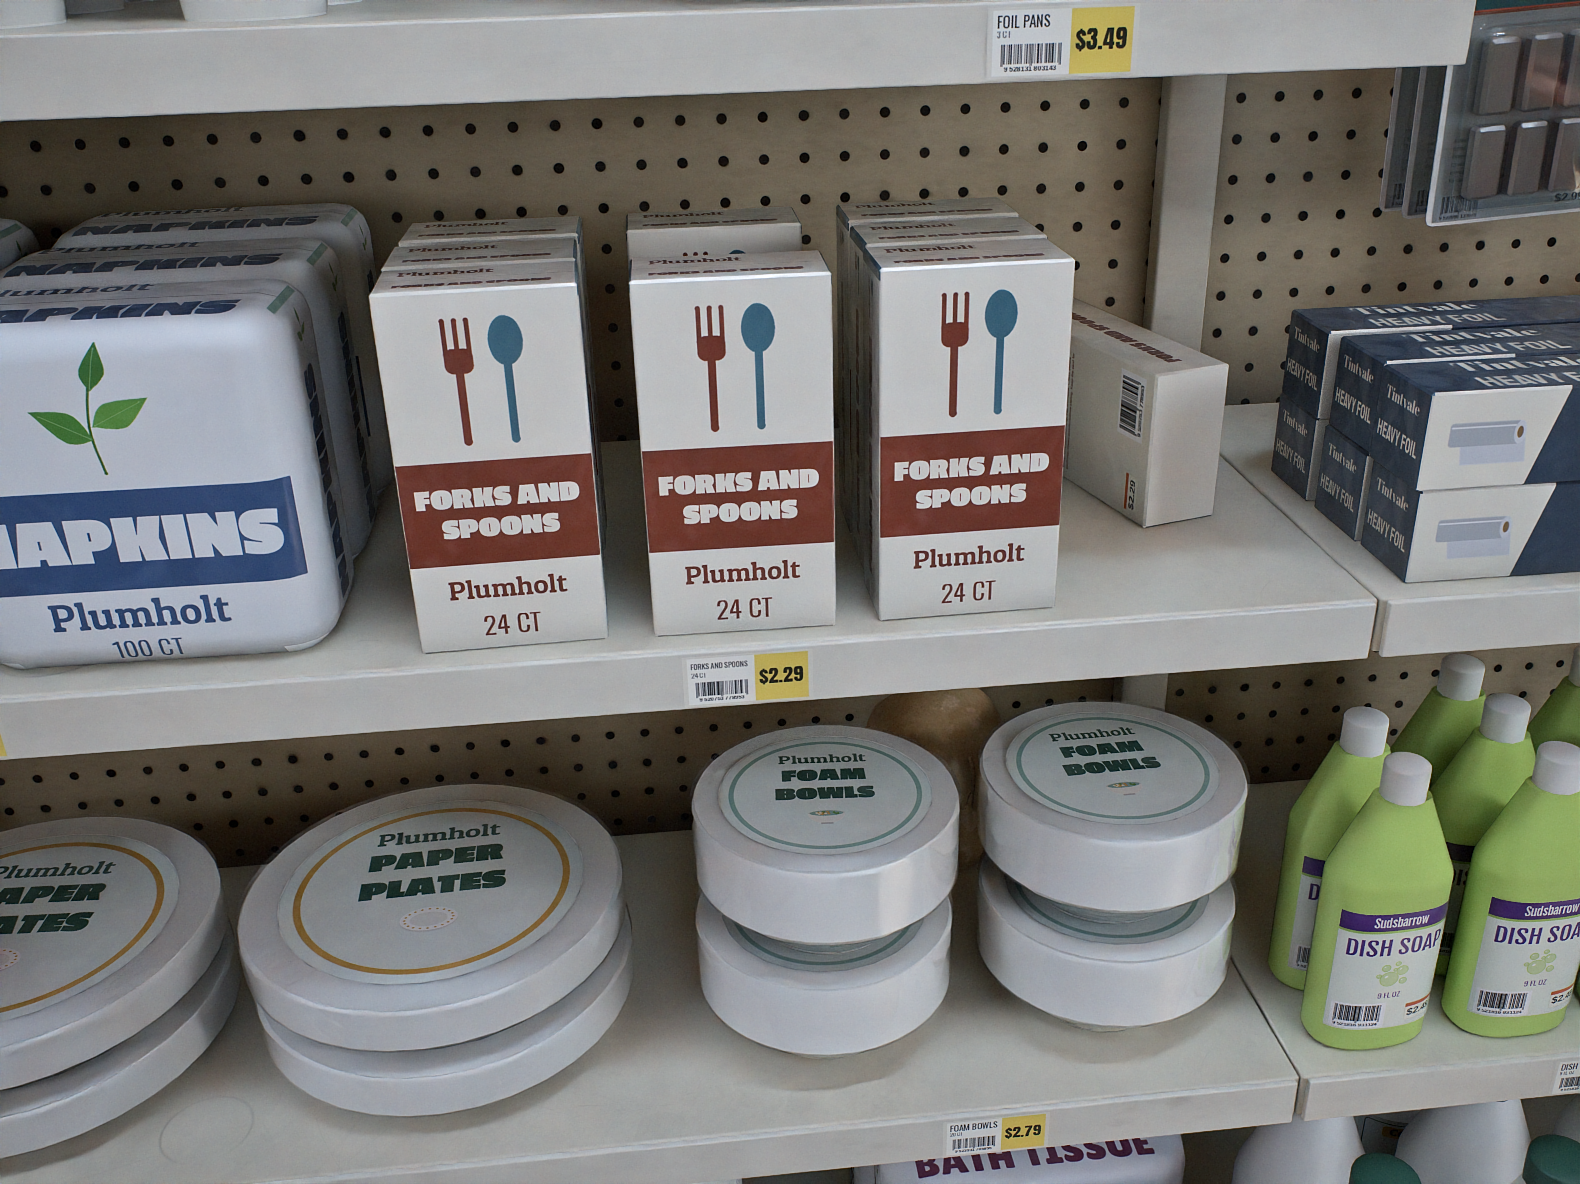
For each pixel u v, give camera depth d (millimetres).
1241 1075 850
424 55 561
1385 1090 853
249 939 842
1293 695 1118
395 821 947
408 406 635
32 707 659
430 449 645
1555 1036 872
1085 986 831
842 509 830
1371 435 752
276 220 805
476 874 892
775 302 632
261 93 560
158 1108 848
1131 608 712
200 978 883
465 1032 796
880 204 766
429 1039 792
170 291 657
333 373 735
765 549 682
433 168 888
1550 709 927
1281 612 707
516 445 649
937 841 795
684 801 1100
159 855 919
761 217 742
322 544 678
